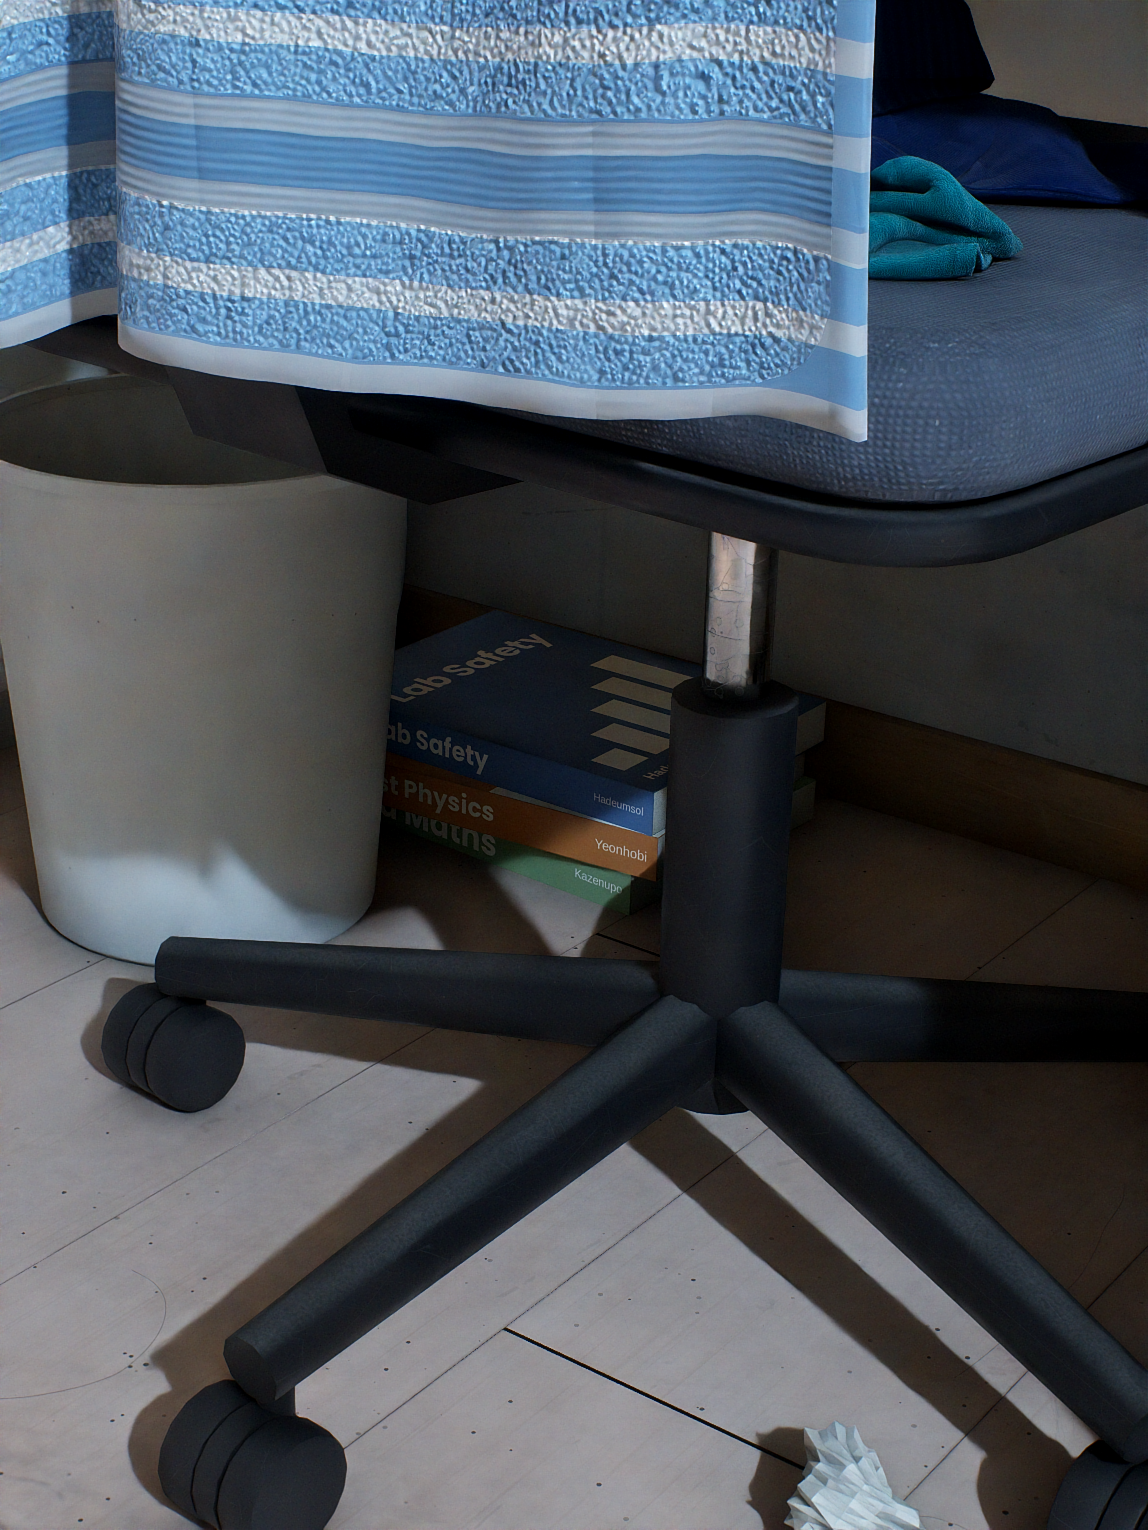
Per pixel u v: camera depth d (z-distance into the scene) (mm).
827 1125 980
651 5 597
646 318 627
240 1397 899
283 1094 1194
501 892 1406
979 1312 913
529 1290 1050
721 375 628
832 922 1382
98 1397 976
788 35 586
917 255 730
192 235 671
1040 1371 890
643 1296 1048
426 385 663
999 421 672
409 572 1711
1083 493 723
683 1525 916
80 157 735
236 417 758
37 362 1519
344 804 1308
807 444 679
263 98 655
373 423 792
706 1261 1074
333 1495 899
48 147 731
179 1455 888
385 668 1313
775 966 1037
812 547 695
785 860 1021
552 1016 1070
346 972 1113
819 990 1057
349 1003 1114
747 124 600
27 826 1471
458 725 1427
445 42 638
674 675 1512
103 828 1276
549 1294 1048
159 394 1384
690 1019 1027
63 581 1218
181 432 1394
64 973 1301
